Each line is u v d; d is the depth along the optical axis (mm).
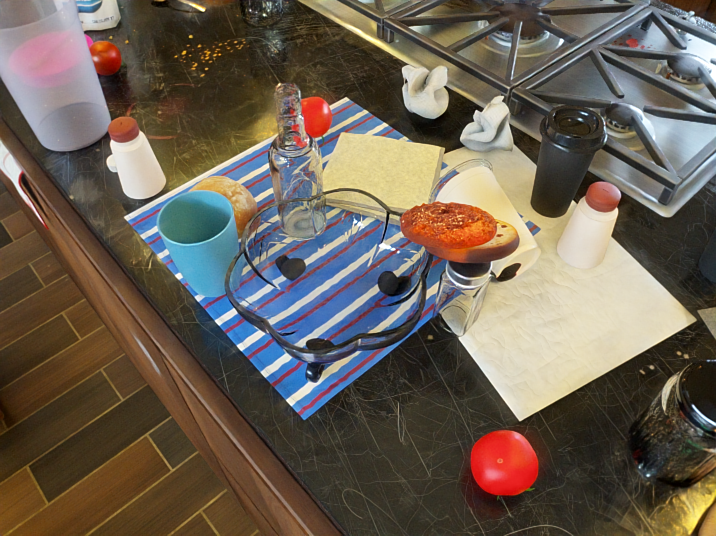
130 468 1522
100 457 1540
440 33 1108
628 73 1028
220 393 678
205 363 673
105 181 862
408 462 600
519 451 541
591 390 649
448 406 638
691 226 803
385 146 893
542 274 751
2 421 1602
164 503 1467
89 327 1797
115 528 1427
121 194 845
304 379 658
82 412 1620
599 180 860
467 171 738
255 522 1259
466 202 727
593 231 709
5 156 1024
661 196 816
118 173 822
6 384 1673
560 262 763
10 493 1477
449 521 563
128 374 1696
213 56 1069
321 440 615
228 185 766
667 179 795
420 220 604
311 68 1042
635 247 779
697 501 571
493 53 1065
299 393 648
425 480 588
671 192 801
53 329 1792
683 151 896
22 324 1803
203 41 1102
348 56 1066
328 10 1160
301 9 1175
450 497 577
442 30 1115
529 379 658
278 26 1134
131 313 819
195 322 707
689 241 786
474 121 873
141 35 1119
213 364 671
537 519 563
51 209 947
